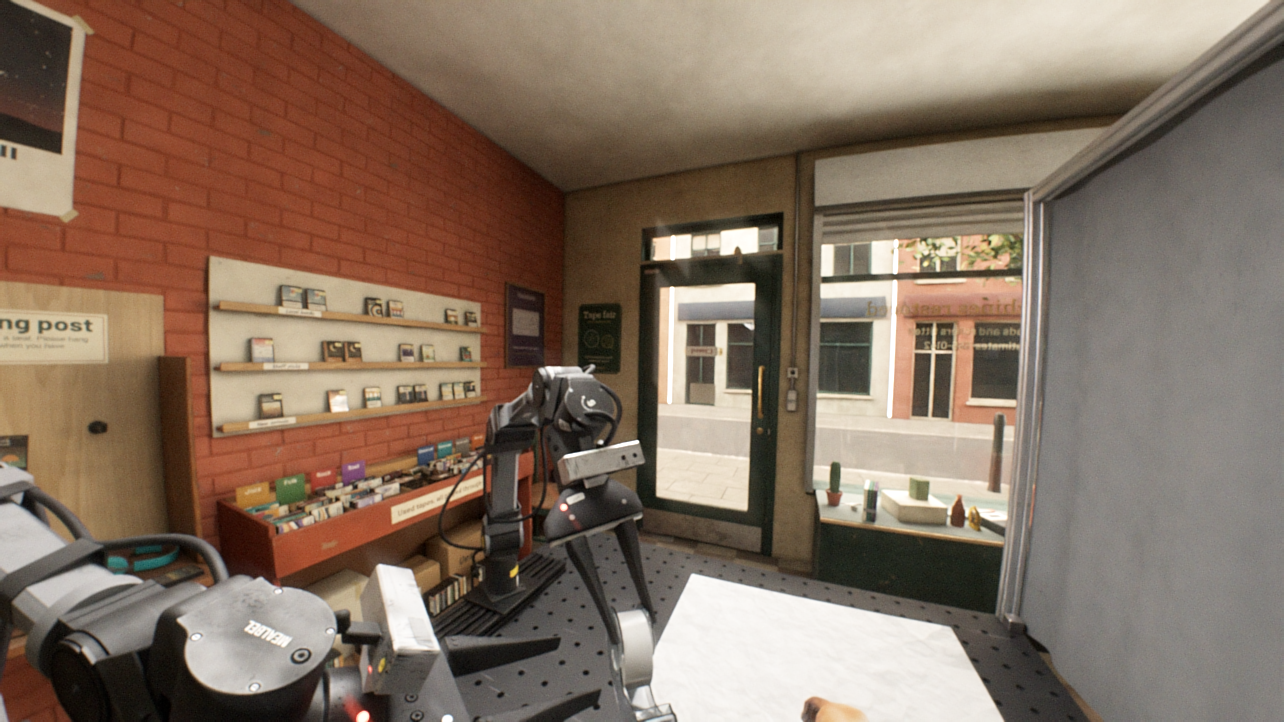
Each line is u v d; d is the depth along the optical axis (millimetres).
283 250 1407
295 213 1439
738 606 827
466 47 1631
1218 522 373
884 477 4546
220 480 1247
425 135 1960
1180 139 428
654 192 2894
